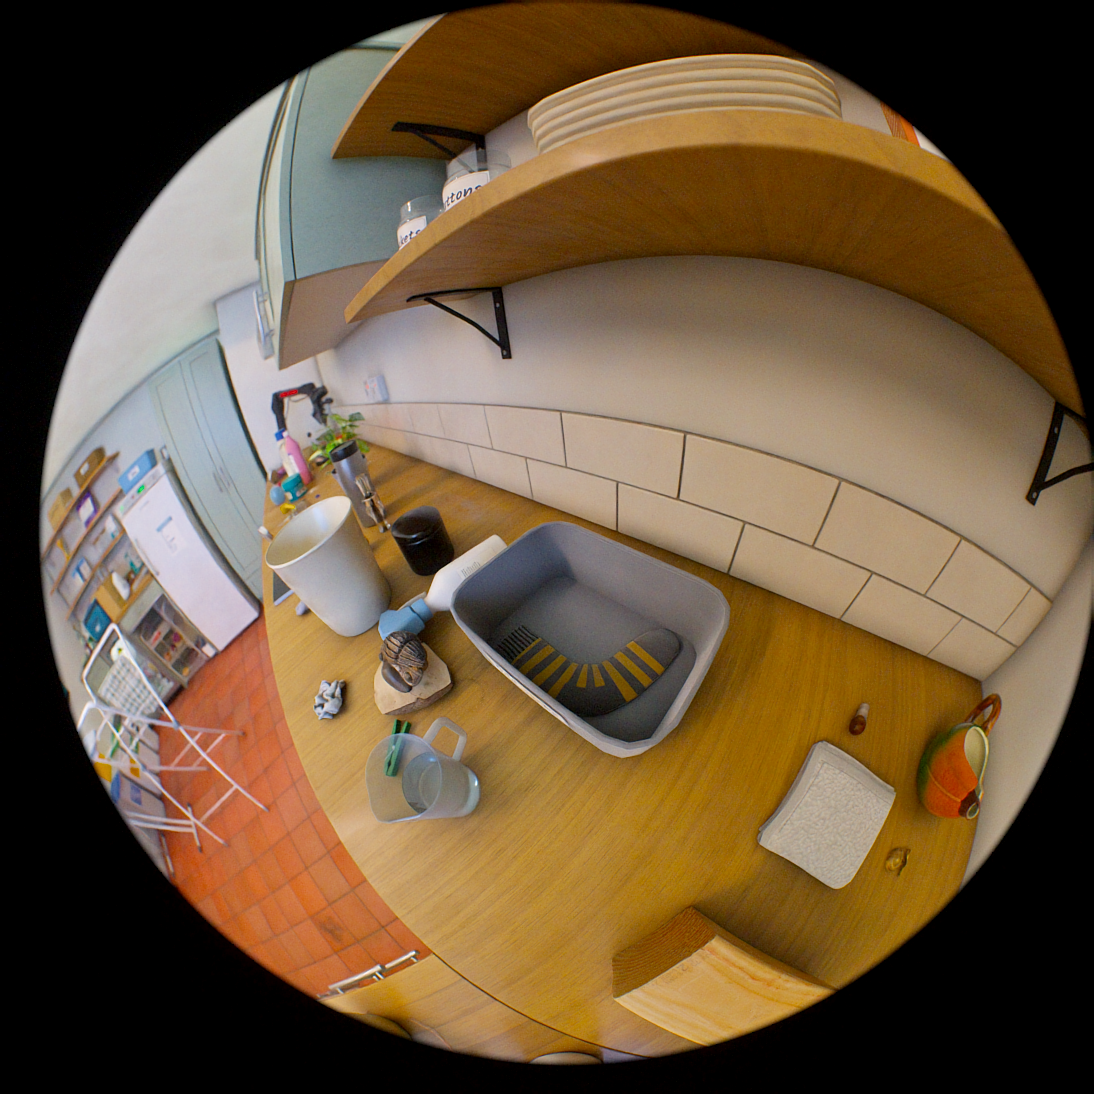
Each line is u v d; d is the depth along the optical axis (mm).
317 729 249
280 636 365
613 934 91
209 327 680
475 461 681
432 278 225
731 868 126
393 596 440
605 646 345
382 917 288
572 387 417
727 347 257
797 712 236
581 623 375
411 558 446
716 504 368
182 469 790
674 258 225
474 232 132
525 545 380
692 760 228
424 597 414
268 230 190
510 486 645
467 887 132
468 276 259
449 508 636
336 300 378
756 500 326
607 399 394
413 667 276
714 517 379
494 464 638
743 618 352
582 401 421
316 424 1513
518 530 549
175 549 777
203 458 927
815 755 181
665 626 355
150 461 527
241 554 1342
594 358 367
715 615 280
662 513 434
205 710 745
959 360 76
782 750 209
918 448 158
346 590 335
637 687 291
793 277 165
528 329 397
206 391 798
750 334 233
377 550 541
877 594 252
